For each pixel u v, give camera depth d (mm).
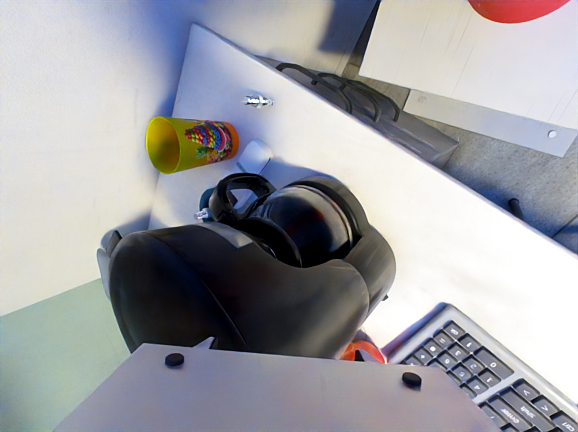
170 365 99
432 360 408
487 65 413
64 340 616
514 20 381
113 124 535
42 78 417
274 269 251
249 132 503
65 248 621
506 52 399
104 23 432
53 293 670
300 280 261
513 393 360
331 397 90
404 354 429
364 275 332
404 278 420
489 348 368
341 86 758
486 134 927
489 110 908
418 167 374
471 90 430
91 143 526
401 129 664
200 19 536
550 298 332
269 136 483
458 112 953
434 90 455
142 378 91
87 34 424
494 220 343
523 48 389
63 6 387
